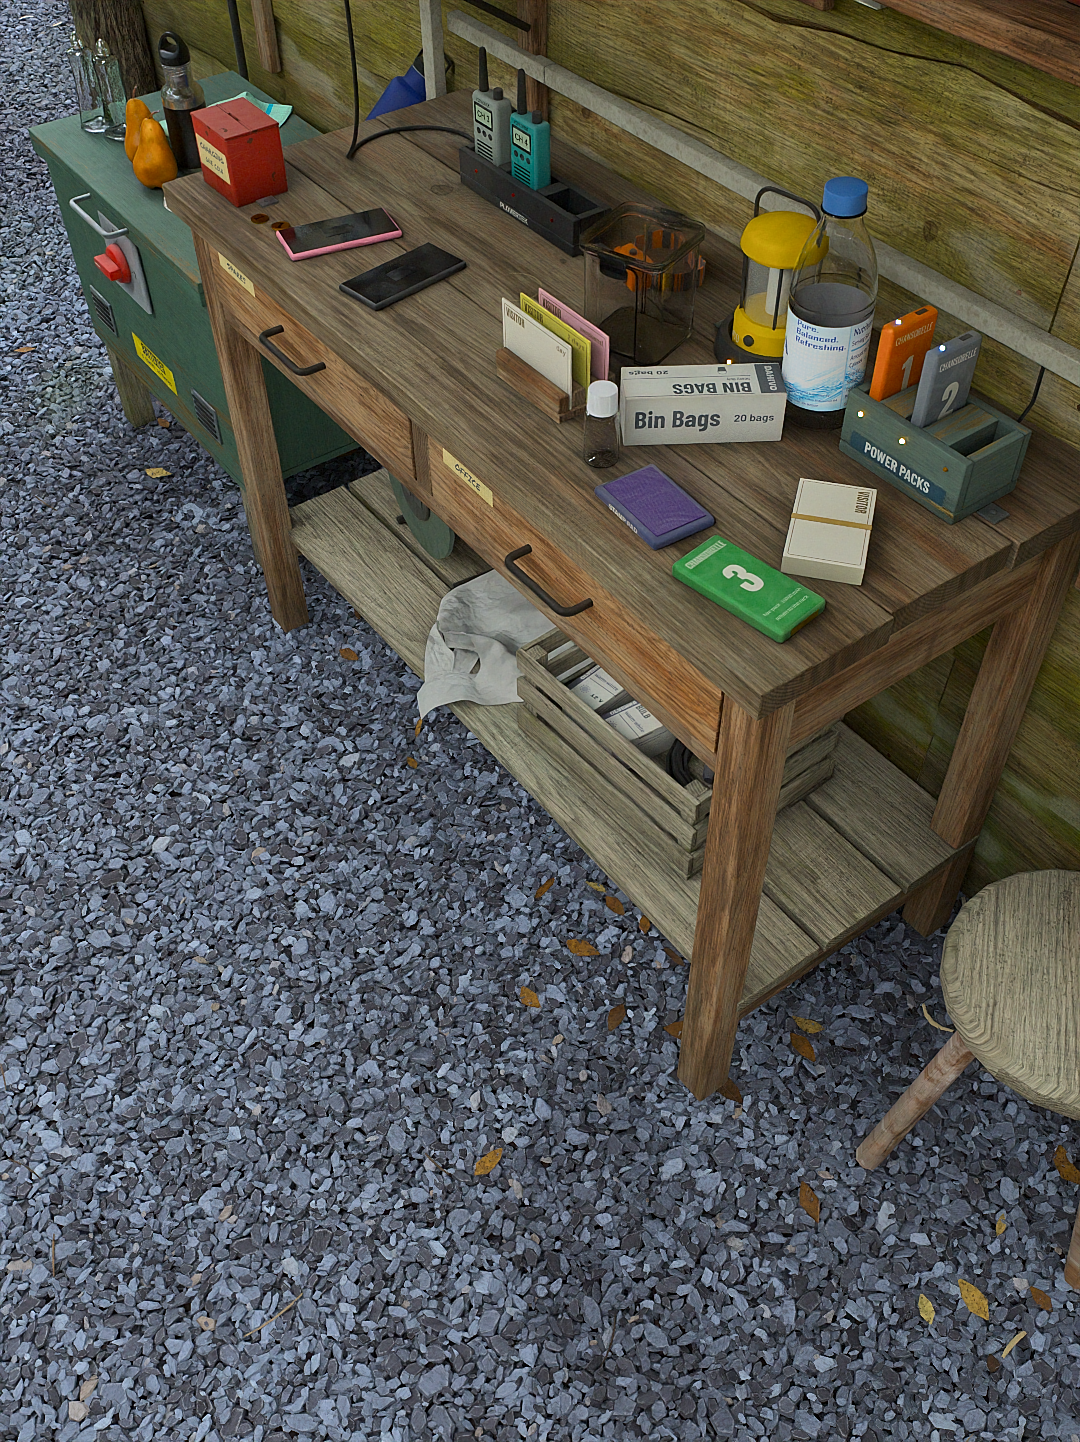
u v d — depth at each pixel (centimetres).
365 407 171.6
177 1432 157.3
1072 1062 137.5
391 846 214.4
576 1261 170.6
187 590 255.6
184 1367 162.3
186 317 225.9
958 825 183.1
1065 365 140.8
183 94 224.2
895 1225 172.9
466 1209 175.1
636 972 199.5
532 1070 187.9
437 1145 180.9
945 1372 163.4
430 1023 193.3
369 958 200.5
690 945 175.9
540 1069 188.7
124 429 290.7
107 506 271.9
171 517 269.4
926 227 152.4
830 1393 159.8
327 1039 192.2
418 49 221.3
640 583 133.0
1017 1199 175.2
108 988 197.5
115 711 234.0
